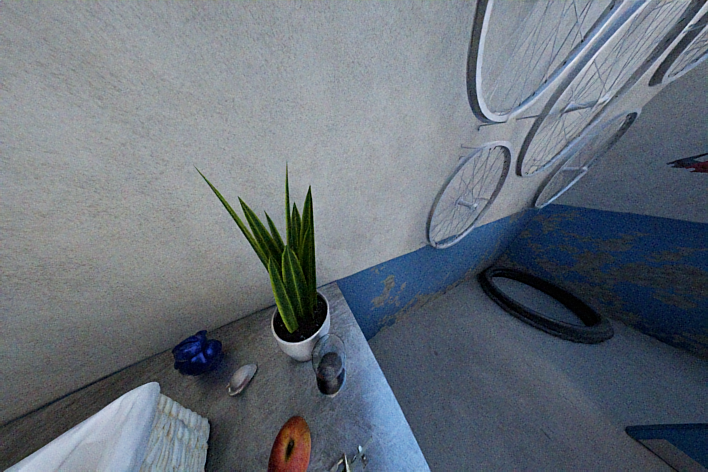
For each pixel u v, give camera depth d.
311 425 0.328
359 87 0.358
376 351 1.144
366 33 0.323
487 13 0.348
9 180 0.246
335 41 0.306
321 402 0.352
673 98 1.151
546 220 1.563
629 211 1.282
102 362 0.403
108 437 0.221
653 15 0.732
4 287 0.292
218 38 0.250
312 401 0.354
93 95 0.235
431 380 1.023
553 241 1.562
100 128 0.246
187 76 0.252
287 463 0.262
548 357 1.179
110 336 0.382
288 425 0.290
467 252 1.276
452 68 0.443
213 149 0.297
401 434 0.322
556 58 0.613
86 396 0.393
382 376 0.388
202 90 0.263
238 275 0.443
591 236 1.408
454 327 1.303
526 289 1.666
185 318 0.435
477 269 1.695
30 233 0.272
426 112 0.469
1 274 0.284
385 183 0.528
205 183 0.315
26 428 0.372
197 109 0.269
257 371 0.397
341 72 0.330
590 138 0.960
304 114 0.334
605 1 0.585
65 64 0.223
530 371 1.103
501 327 1.323
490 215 1.105
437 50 0.402
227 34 0.252
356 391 0.366
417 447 0.313
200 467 0.288
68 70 0.225
